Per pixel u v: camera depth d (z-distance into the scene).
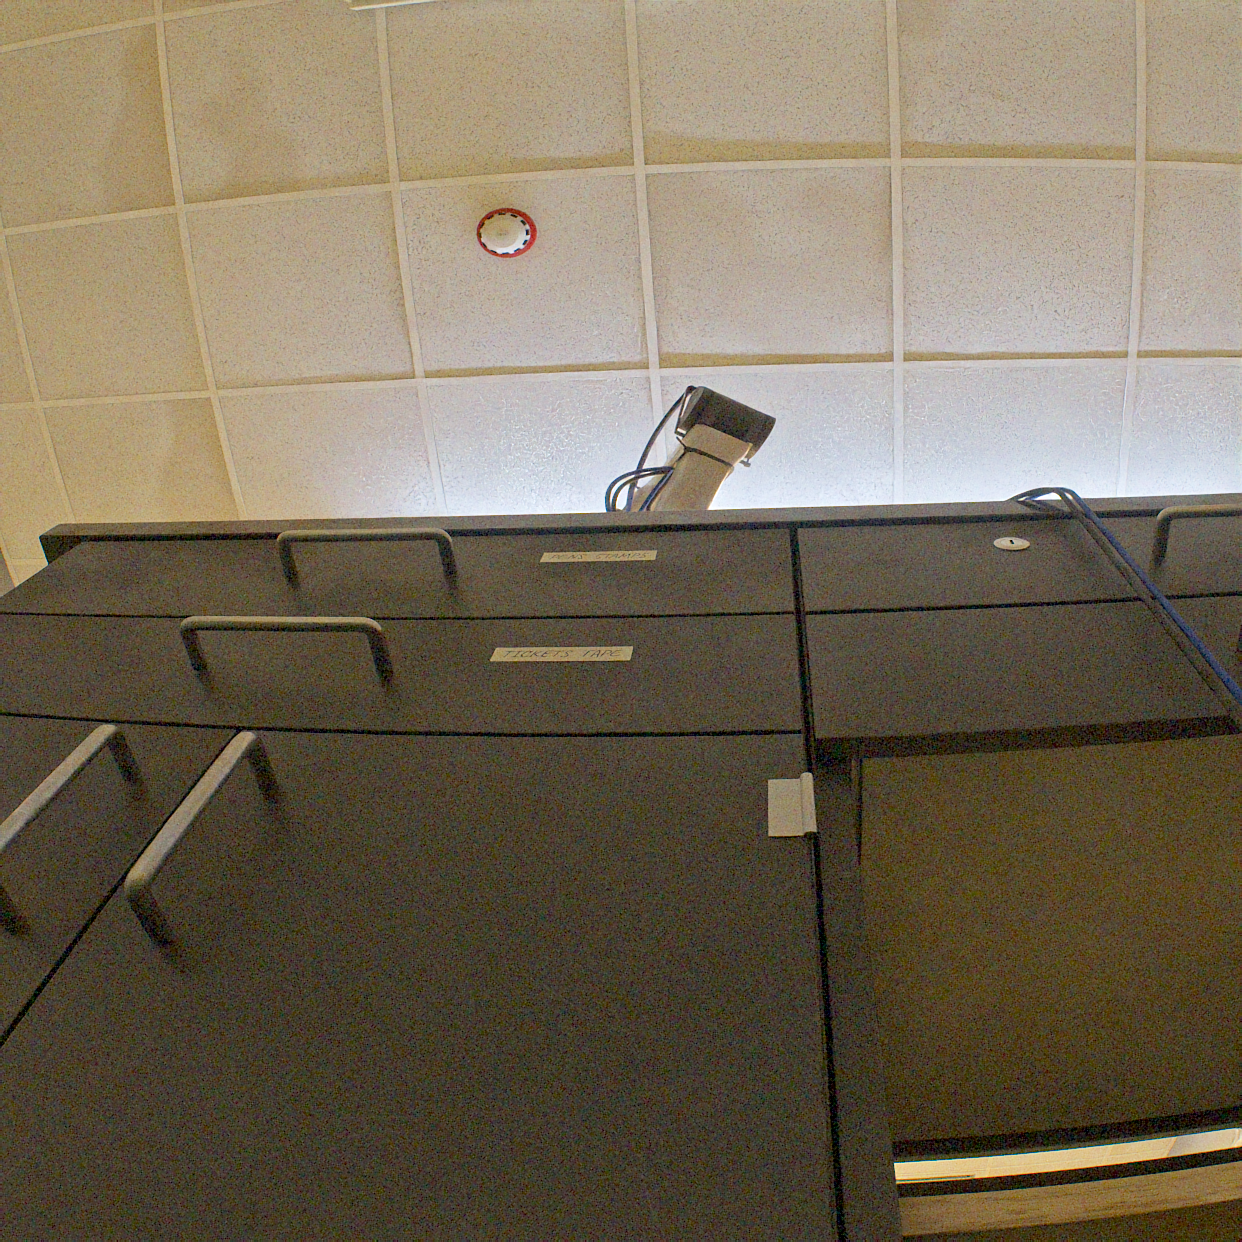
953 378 2.714
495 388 2.725
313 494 2.845
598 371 2.705
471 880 0.426
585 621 0.684
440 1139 0.285
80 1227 0.230
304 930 0.388
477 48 2.364
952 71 2.392
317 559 0.799
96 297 2.603
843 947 0.404
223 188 2.495
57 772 0.432
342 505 2.859
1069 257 2.577
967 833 0.595
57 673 0.606
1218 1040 0.699
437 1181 0.268
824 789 0.520
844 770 0.537
